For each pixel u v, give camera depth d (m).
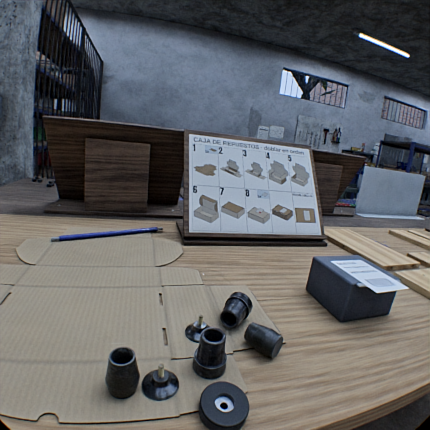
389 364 0.322
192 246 0.672
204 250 0.655
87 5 3.522
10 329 0.303
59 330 0.321
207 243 0.686
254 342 0.328
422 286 0.532
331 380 0.294
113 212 0.848
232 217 0.734
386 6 2.648
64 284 0.427
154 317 0.378
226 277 0.531
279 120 4.865
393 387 0.281
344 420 0.242
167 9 3.585
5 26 1.191
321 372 0.307
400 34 3.222
